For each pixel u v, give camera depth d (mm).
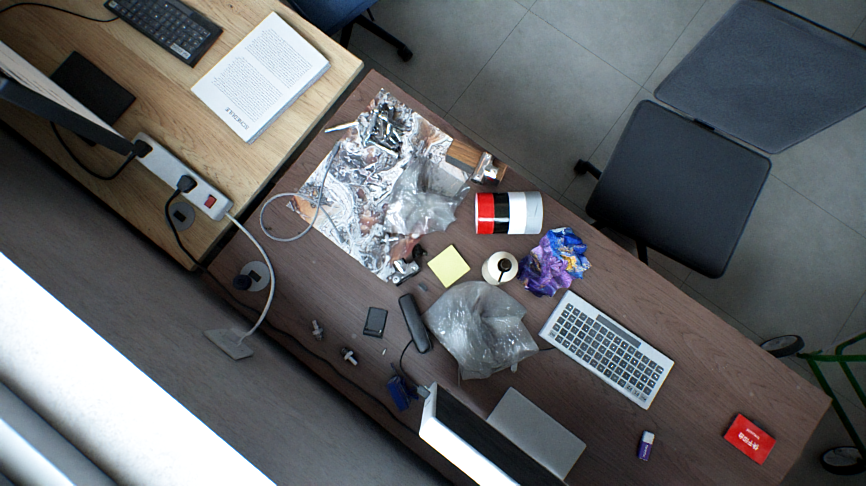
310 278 1138
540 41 2006
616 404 1090
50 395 647
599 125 1950
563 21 2018
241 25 1234
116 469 632
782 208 1894
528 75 1984
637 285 1129
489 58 1996
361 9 1553
